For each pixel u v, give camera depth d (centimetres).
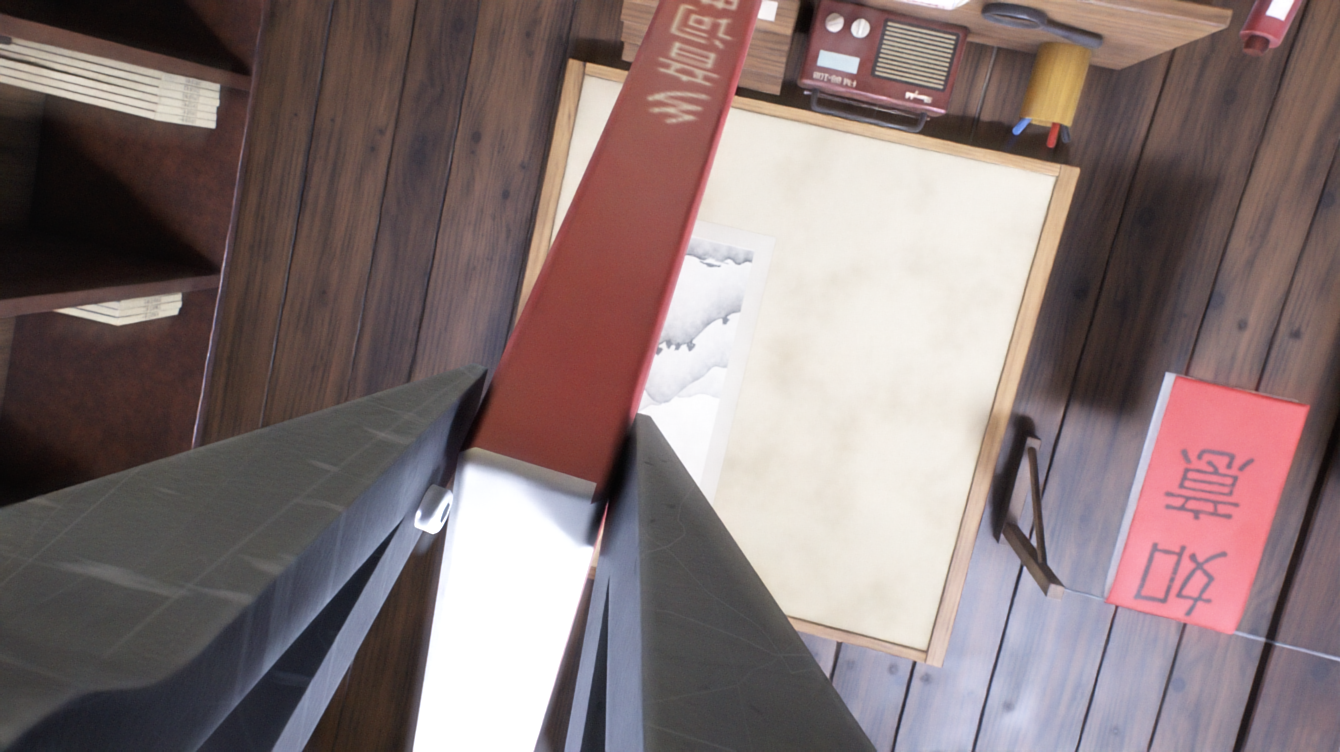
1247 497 162.1
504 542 11.7
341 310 206.3
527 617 12.5
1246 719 200.2
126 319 166.4
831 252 192.0
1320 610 195.3
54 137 185.6
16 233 181.0
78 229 187.3
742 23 17.8
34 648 6.2
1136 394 195.4
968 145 187.2
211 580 7.4
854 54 176.2
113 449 191.8
